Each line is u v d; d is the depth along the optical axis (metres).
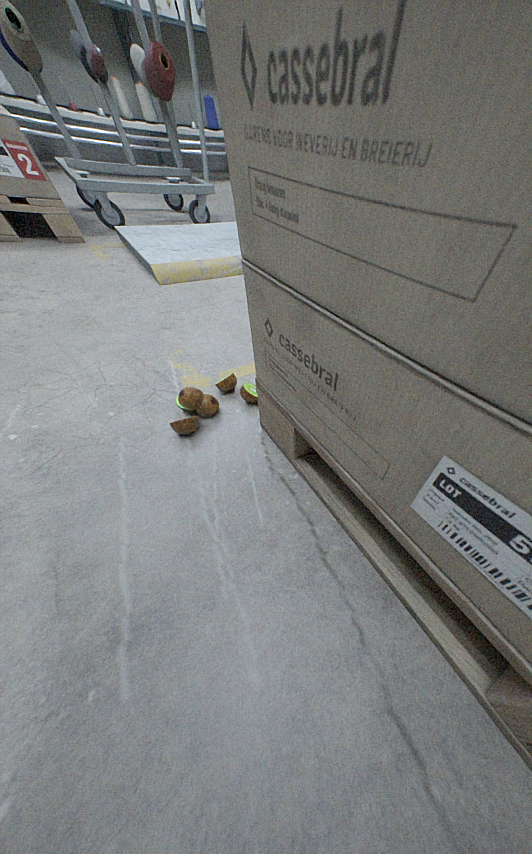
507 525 0.205
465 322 0.171
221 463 0.562
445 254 0.167
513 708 0.294
